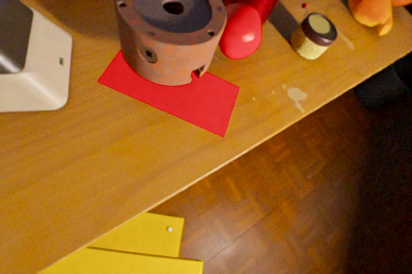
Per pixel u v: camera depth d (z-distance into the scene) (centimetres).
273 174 105.0
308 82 30.3
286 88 28.6
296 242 95.4
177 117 22.6
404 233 114.4
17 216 15.7
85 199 17.5
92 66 22.0
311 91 29.8
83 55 22.2
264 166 105.2
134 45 16.9
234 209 93.3
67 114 19.6
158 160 20.4
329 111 132.4
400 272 104.6
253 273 85.6
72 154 18.5
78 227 16.6
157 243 79.1
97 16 24.5
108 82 21.9
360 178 119.7
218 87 25.5
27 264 14.9
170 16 17.4
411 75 130.3
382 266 103.0
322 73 32.0
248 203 96.0
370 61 37.2
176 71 18.9
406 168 133.9
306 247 95.9
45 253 15.4
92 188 17.9
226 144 23.0
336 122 130.6
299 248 94.8
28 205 16.2
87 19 24.0
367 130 136.2
